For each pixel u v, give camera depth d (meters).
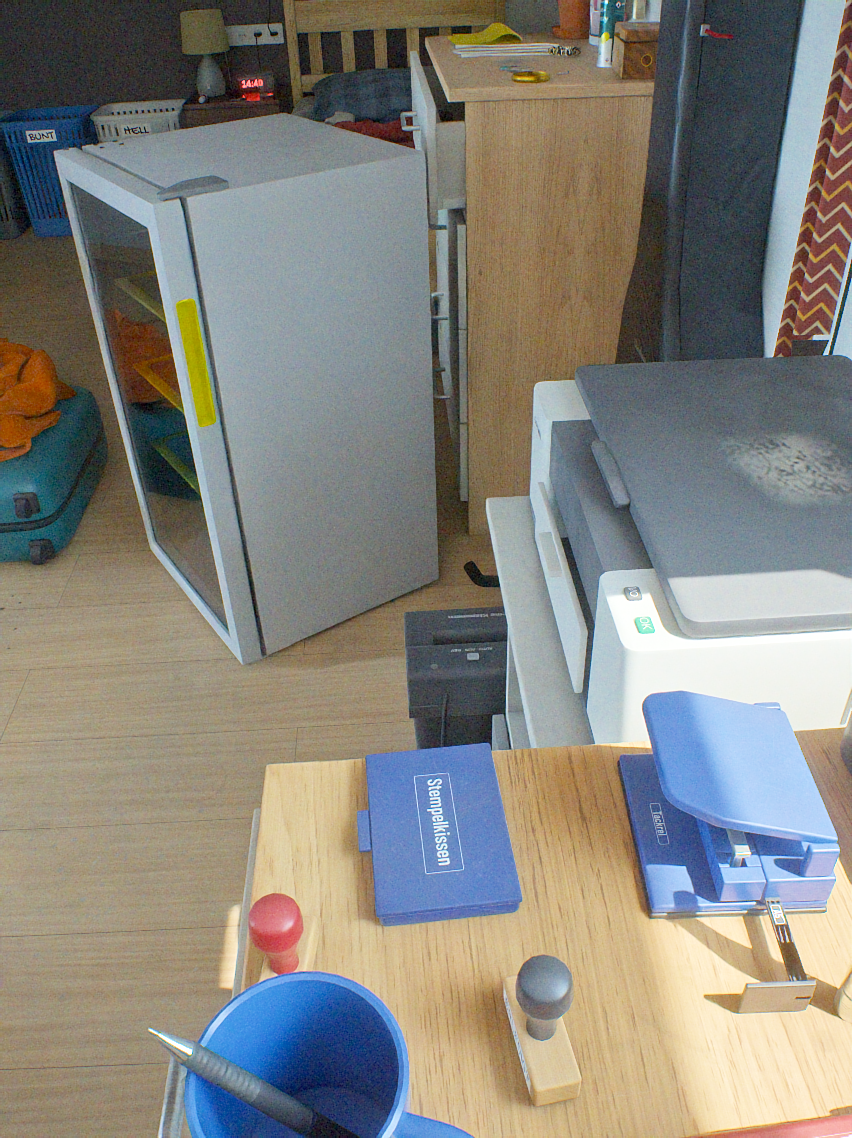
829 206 1.095
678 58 1.272
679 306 1.434
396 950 0.473
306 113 3.712
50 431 2.096
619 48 1.594
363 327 1.530
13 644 1.829
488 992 0.453
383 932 0.482
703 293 1.431
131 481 2.333
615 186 1.655
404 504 1.775
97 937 1.298
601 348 1.839
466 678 1.246
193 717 1.650
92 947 1.286
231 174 1.363
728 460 0.770
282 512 1.616
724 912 0.480
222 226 1.310
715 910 0.479
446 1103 0.410
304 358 1.493
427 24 3.971
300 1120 0.348
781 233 1.357
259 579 1.658
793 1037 0.428
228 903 1.339
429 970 0.463
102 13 3.917
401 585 1.878
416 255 1.522
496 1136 0.398
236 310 1.385
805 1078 0.412
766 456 0.774
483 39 2.032
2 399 2.045
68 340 3.118
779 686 0.635
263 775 1.536
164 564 1.990
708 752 0.484
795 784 0.482
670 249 1.401
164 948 1.282
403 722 1.625
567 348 1.835
